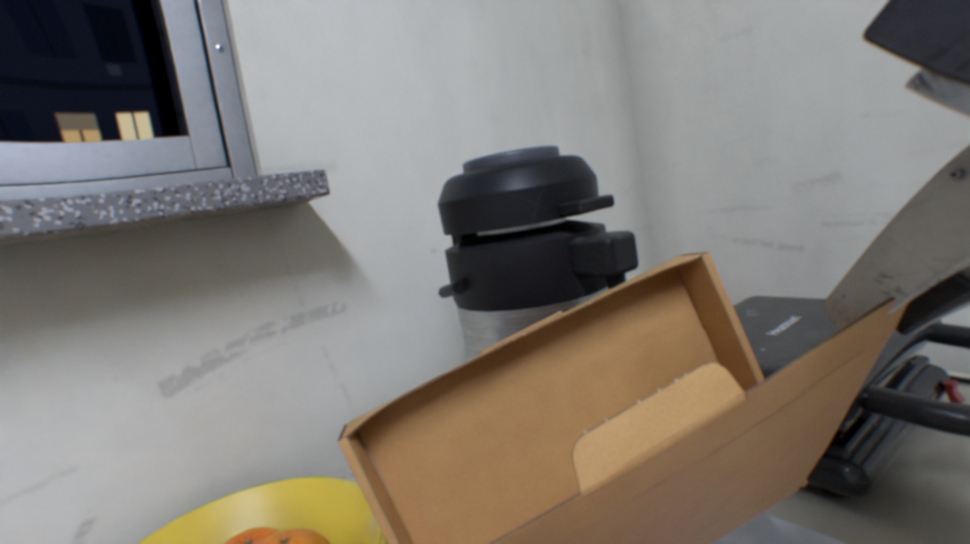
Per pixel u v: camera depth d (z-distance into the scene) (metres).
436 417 0.308
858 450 0.409
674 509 0.214
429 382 0.282
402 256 0.619
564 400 0.321
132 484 0.451
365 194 0.591
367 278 0.591
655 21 0.829
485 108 0.700
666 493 0.193
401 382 0.617
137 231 0.455
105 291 0.440
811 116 0.679
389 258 0.609
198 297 0.486
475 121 0.690
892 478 0.435
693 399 0.168
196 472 0.482
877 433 0.430
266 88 0.526
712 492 0.225
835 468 0.399
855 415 0.388
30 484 0.416
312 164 0.554
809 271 0.722
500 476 0.314
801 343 0.477
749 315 0.590
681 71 0.813
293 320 0.540
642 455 0.163
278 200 0.437
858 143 0.644
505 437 0.315
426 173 0.641
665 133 0.858
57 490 0.424
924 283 0.173
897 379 0.497
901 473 0.440
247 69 0.514
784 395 0.187
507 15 0.727
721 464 0.203
